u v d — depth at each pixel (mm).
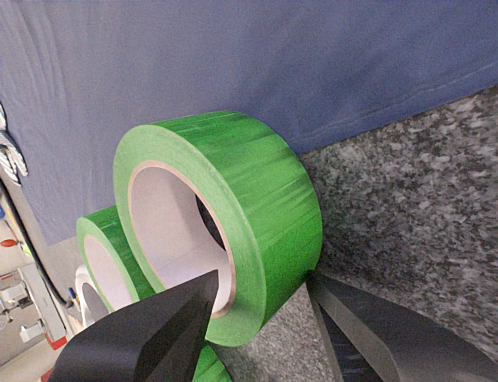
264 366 206
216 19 134
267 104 131
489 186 88
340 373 96
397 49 91
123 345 68
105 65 217
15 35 317
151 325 78
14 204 811
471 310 103
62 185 408
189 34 149
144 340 70
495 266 94
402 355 63
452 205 95
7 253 2188
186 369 99
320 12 103
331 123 114
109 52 208
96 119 259
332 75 107
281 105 126
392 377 63
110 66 213
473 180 89
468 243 96
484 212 90
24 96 386
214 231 193
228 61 138
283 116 127
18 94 400
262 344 198
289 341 177
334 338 107
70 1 219
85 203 360
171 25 156
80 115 281
